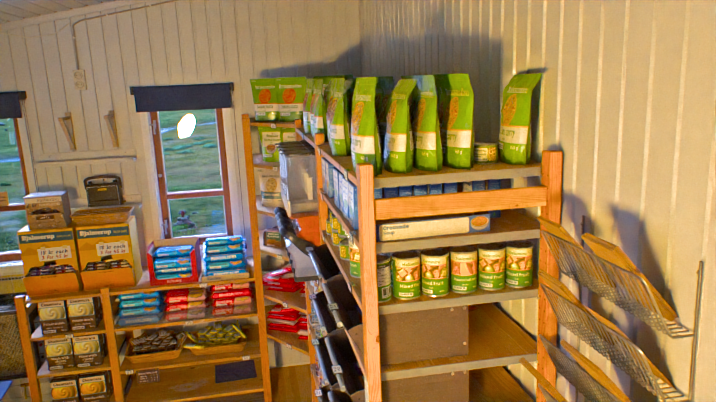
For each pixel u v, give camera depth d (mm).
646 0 1143
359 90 1525
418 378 1578
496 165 1549
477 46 1958
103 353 3582
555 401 1387
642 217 1211
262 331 3601
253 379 3794
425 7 2460
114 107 3651
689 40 1052
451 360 1586
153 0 3562
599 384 1201
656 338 1192
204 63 3684
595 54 1317
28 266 3348
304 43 3766
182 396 3629
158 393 3678
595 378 1206
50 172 3656
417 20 2582
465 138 1488
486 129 1939
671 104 1098
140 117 3676
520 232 1523
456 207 1451
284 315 3596
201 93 3653
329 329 2027
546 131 1555
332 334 1946
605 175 1315
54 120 3607
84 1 3354
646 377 1116
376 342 1473
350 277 1721
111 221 3412
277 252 3420
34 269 3386
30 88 3542
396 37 2944
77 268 3400
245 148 3361
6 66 3496
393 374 1541
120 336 3895
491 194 1460
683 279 1104
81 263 3399
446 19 2226
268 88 3358
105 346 3616
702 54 1017
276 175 3466
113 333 3443
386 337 1537
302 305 3354
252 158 3379
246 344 3772
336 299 1819
